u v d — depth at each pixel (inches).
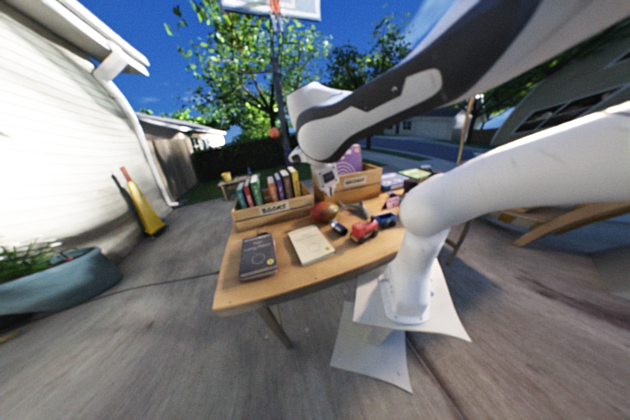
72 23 58.84
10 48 54.53
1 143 45.88
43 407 26.44
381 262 20.05
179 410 21.62
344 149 8.41
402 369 22.46
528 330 25.75
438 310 13.40
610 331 27.04
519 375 21.73
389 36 156.81
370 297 17.25
